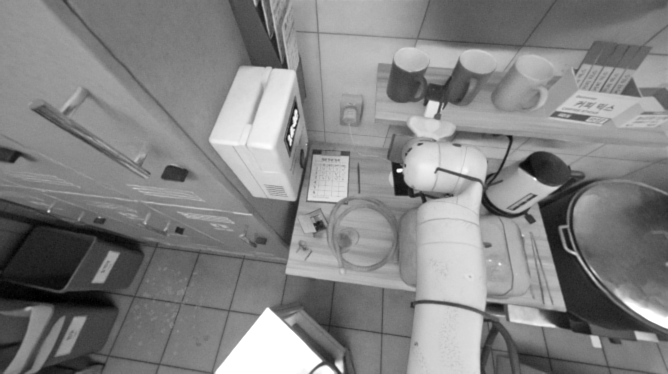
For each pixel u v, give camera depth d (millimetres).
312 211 881
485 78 507
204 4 318
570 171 693
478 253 241
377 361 1283
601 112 518
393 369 1267
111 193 554
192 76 310
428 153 304
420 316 228
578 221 861
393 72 531
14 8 165
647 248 807
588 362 1268
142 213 705
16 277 1169
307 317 1257
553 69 498
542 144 870
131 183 471
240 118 370
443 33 568
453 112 574
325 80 735
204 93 338
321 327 1244
